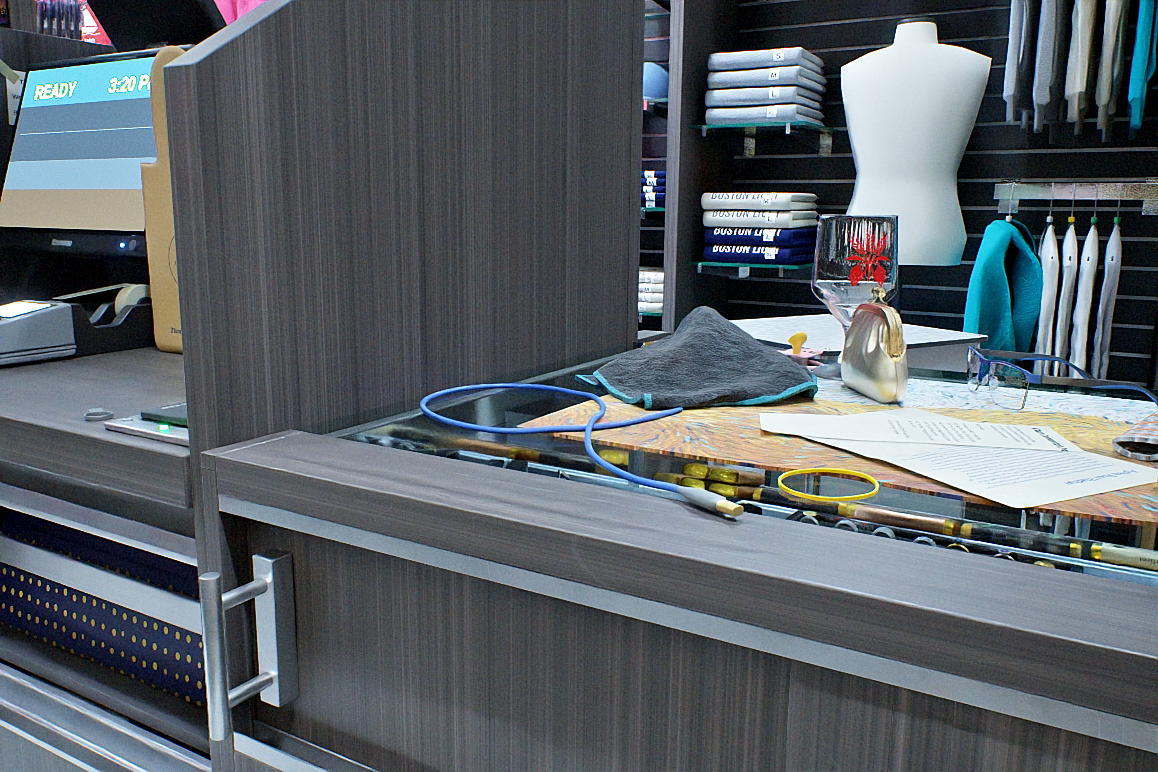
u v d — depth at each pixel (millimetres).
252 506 568
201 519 619
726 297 2981
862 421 674
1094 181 2415
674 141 2563
